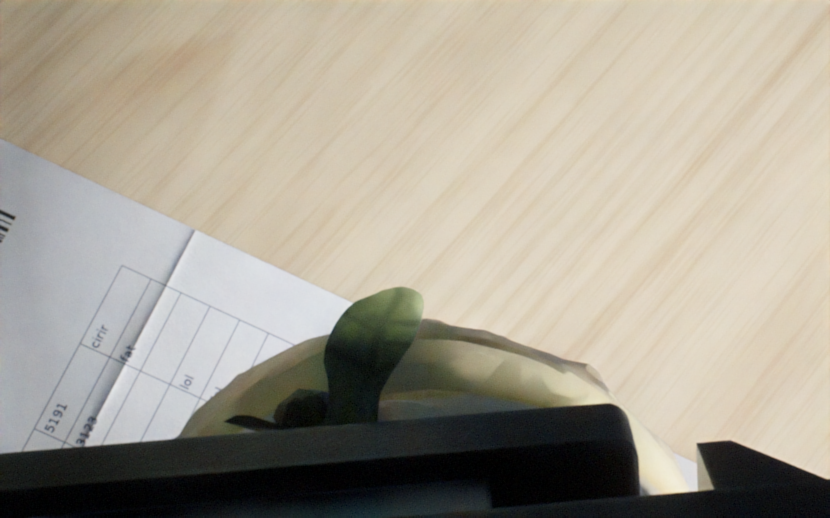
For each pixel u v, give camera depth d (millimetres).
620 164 489
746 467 190
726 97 502
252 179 463
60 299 444
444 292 468
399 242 468
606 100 493
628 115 493
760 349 485
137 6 467
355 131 473
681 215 489
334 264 463
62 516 134
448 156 478
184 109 464
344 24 480
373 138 474
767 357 485
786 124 504
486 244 474
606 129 491
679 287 484
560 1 497
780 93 506
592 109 491
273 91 470
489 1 492
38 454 140
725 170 496
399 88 479
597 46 496
